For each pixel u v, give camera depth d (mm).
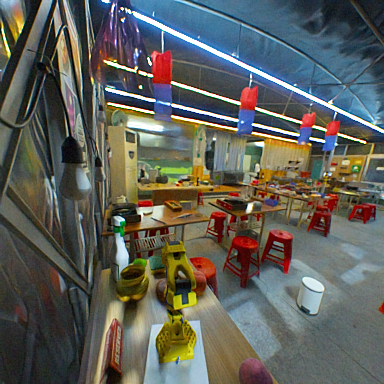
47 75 298
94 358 385
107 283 613
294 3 1430
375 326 1379
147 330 455
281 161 7425
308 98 3431
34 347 947
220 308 539
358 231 3560
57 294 1365
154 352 393
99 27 1594
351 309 1534
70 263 483
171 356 360
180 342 358
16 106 231
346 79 2791
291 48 2182
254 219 3900
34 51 275
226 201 2209
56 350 1067
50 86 493
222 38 1909
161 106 1487
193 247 2452
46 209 1232
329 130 3099
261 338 1224
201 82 2980
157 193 3568
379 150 6135
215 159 5770
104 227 1345
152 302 544
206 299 570
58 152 536
